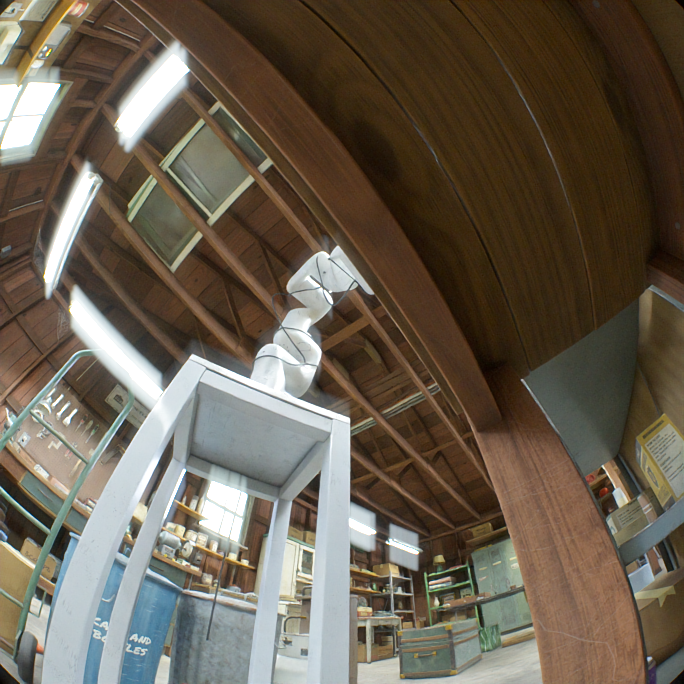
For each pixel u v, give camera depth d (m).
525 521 0.198
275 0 0.134
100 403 2.232
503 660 0.988
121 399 2.424
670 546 0.299
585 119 0.180
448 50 0.167
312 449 0.510
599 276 0.286
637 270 0.272
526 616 2.370
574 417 0.565
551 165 0.221
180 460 0.523
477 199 0.253
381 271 0.209
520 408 0.295
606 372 0.486
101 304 2.729
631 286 0.287
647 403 0.471
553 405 0.535
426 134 0.221
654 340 0.382
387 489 5.157
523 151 0.218
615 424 0.604
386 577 3.903
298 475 0.523
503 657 1.078
